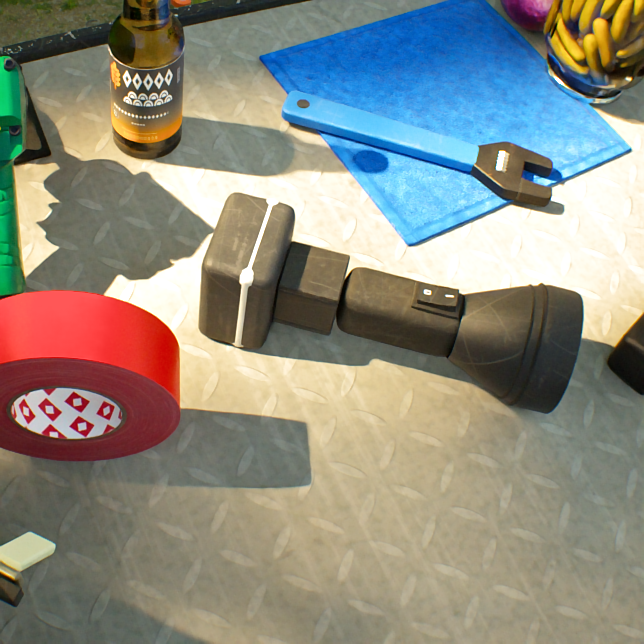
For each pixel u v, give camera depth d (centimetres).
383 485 64.8
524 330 63.7
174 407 58.6
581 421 68.8
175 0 217.7
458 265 77.3
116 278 74.3
